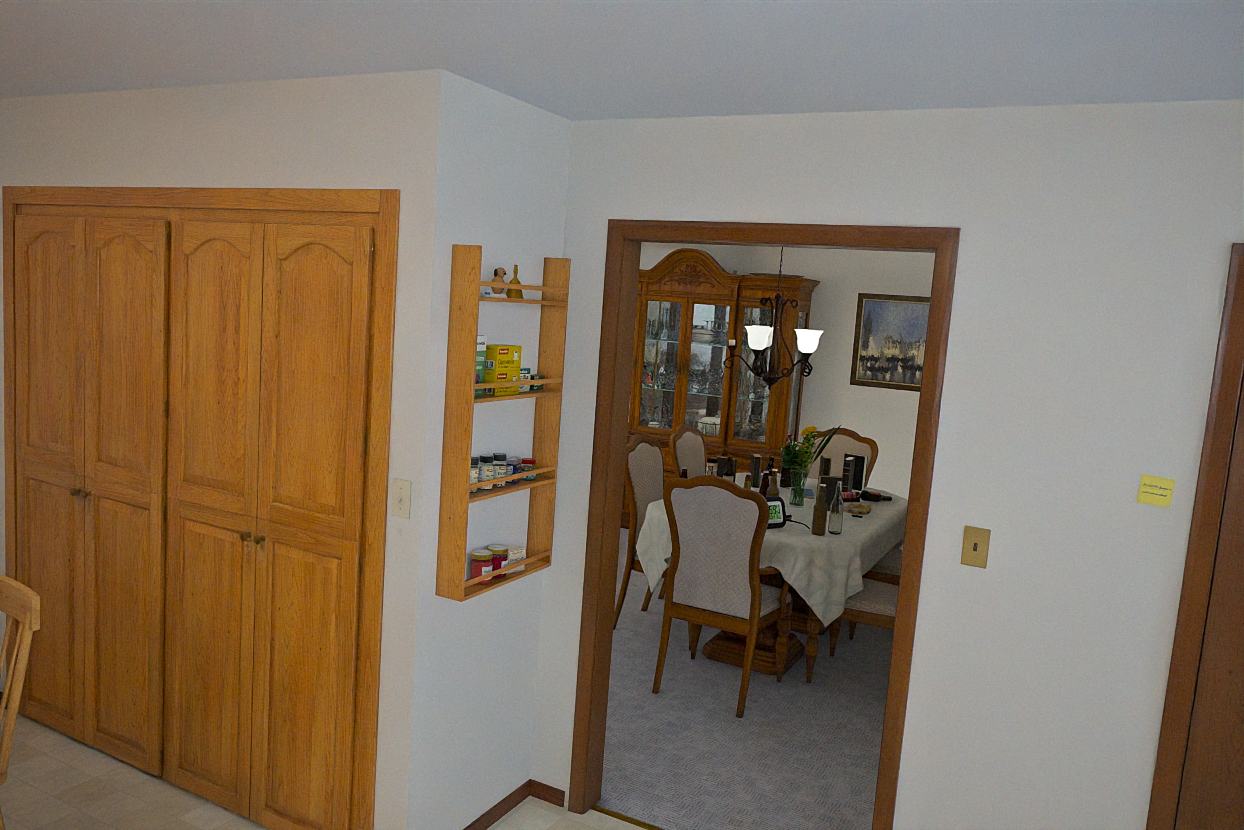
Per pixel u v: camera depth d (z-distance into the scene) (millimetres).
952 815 2713
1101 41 1897
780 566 4332
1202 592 2366
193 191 3029
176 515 3176
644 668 4696
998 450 2582
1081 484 2489
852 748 3984
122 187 3198
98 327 3319
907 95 2463
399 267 2661
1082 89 2277
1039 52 2001
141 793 3255
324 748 2920
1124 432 2432
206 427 3074
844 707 4398
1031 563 2562
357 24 2164
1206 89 2197
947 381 2632
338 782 2899
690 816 3361
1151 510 2416
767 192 2841
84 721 3520
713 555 4283
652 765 3713
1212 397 2321
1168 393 2379
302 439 2868
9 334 3581
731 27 1981
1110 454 2451
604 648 3311
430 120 2571
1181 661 2395
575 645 3292
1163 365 2380
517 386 2903
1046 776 2584
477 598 2991
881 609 4475
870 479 7067
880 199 2684
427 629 2779
